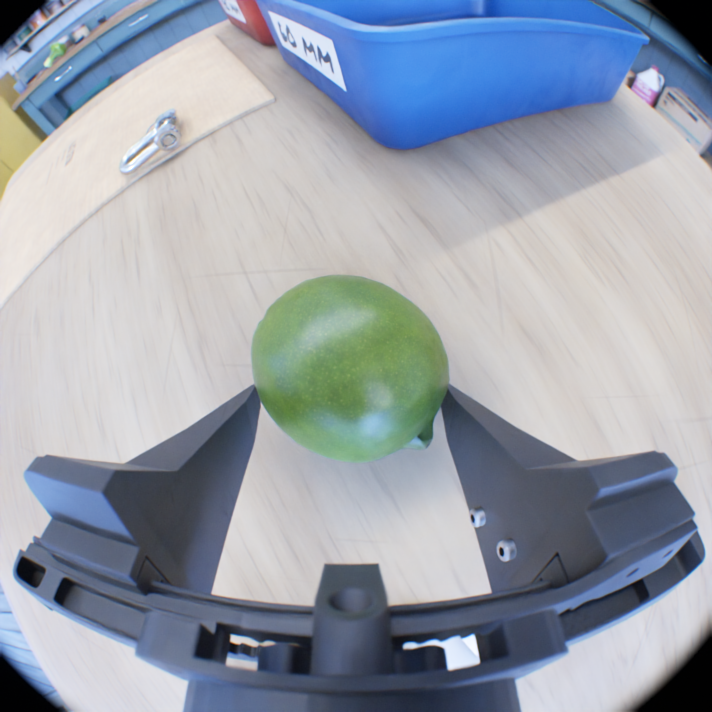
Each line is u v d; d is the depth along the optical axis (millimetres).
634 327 137
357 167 187
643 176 162
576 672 88
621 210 156
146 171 220
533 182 169
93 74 1429
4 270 233
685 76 708
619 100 189
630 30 113
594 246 153
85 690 105
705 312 130
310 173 190
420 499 133
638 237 150
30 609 129
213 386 160
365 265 166
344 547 131
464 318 152
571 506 52
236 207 191
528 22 97
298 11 125
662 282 140
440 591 119
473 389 142
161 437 156
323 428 95
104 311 186
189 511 74
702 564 88
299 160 195
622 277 145
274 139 206
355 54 123
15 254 235
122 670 114
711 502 99
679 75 746
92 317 187
